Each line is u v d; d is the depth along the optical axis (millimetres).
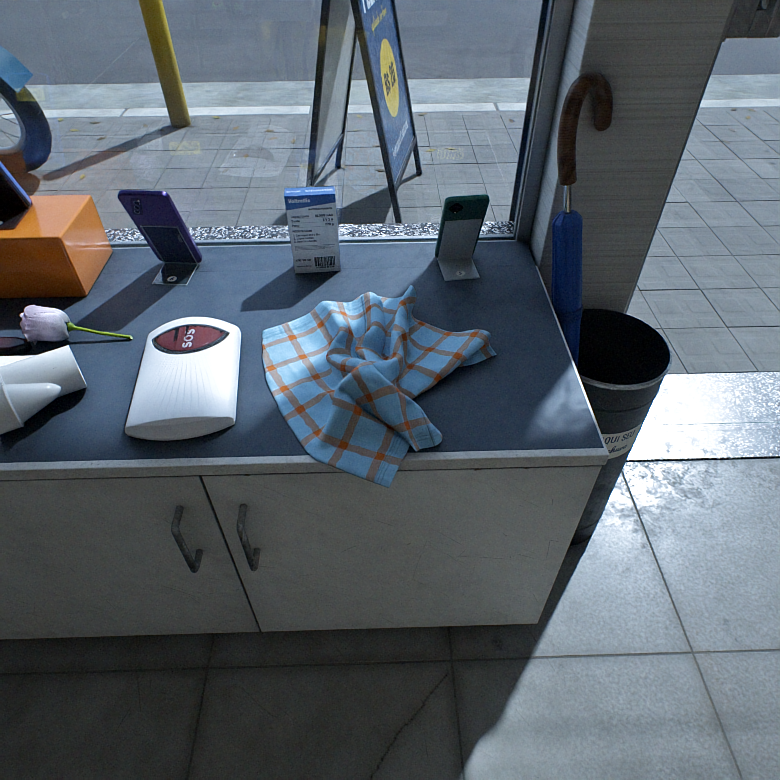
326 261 974
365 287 954
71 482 712
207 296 938
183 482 718
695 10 739
